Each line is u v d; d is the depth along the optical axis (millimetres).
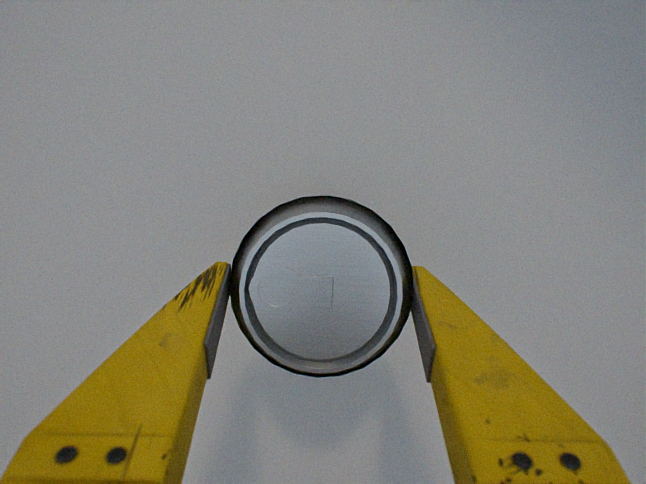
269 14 289
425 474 310
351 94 292
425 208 297
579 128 292
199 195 298
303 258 187
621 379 304
